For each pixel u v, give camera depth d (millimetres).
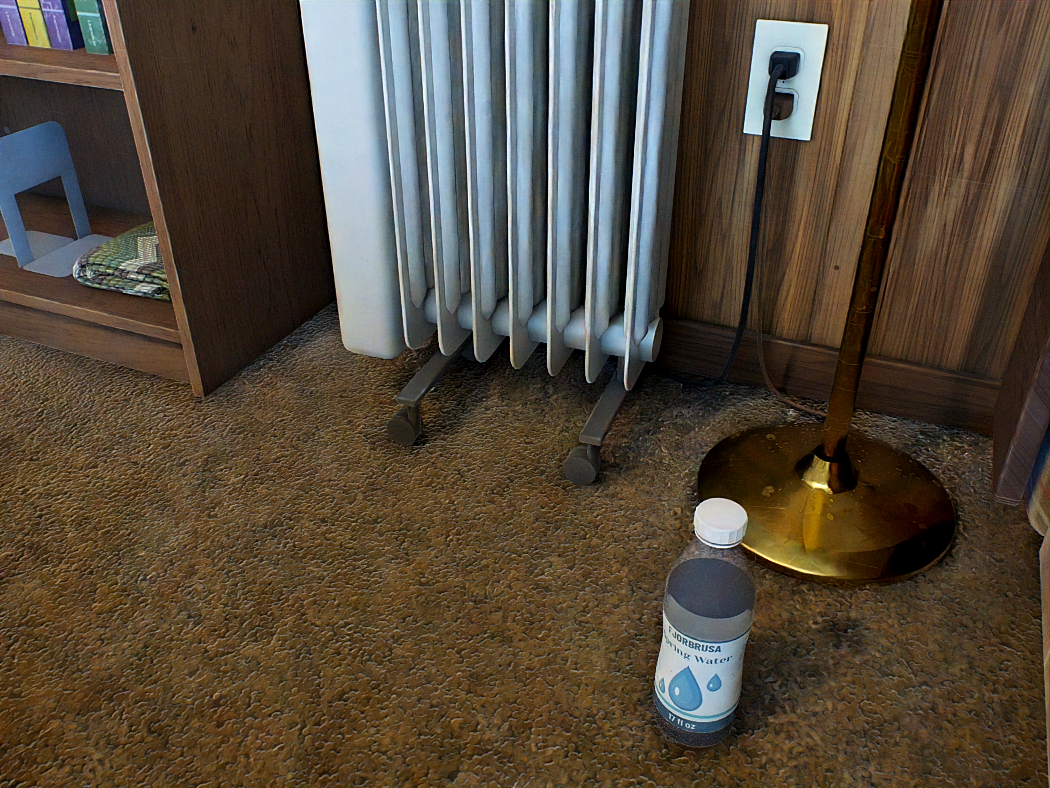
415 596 838
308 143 1196
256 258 1149
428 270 1020
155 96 946
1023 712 730
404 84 882
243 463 1007
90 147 1363
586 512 936
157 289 1134
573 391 1127
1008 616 816
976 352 1013
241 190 1096
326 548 892
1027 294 962
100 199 1409
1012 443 709
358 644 791
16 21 1019
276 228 1172
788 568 852
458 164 941
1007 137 897
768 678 759
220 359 1127
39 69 963
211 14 992
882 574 841
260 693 748
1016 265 952
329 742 709
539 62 862
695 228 1072
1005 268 958
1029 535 905
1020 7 841
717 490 935
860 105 936
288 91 1137
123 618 817
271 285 1188
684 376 1155
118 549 892
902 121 731
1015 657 777
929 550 865
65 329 1190
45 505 948
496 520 926
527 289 951
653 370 1156
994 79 877
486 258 945
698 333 1125
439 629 805
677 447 1029
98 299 1150
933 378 1035
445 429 1060
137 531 914
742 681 757
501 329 1014
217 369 1125
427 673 765
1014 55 861
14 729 720
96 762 695
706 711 676
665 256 960
